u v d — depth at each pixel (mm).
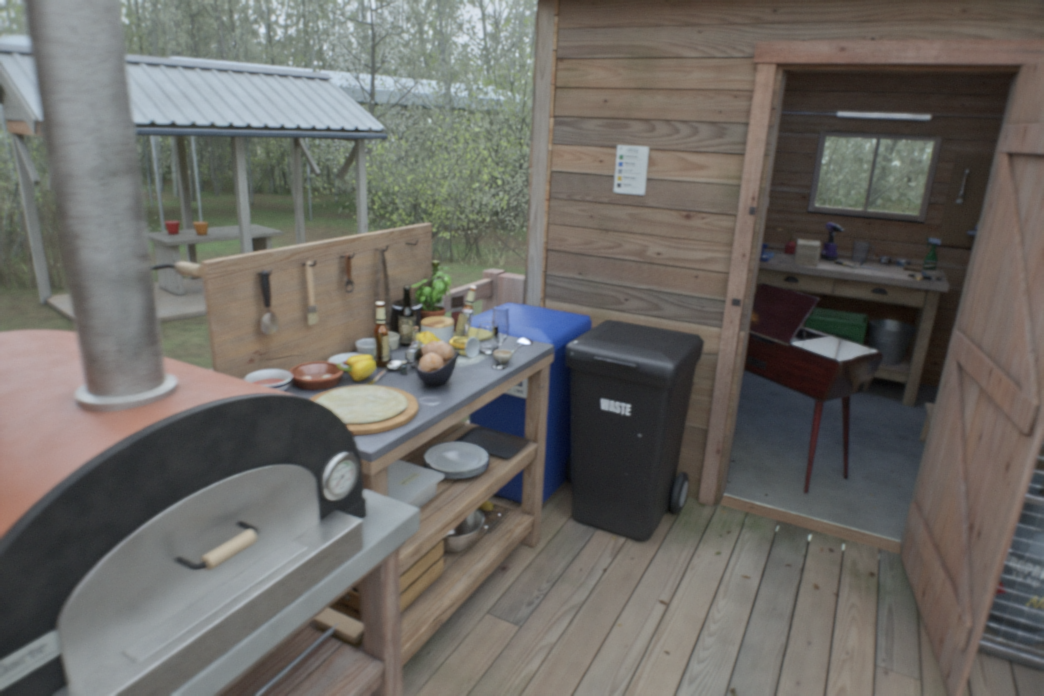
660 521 3062
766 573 2757
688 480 3196
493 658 2254
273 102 7951
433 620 2191
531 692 2123
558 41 3043
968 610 2071
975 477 2192
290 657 1605
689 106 2851
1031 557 2294
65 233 980
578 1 2959
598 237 3196
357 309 2441
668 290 3100
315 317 2212
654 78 2888
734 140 2800
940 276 4333
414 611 2225
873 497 3385
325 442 1336
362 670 1577
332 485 1363
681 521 3108
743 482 3483
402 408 1920
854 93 4769
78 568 925
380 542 1431
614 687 2156
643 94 2930
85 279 996
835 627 2462
